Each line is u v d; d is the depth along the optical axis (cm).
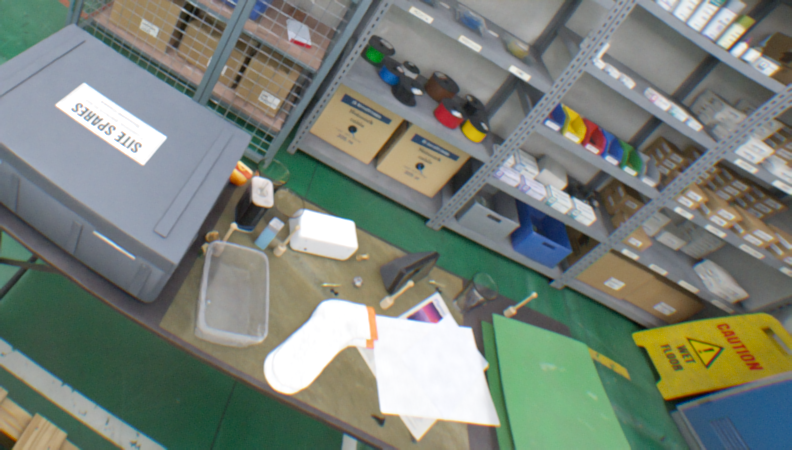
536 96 222.5
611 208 223.9
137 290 71.0
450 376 82.0
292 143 234.7
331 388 72.1
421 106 220.9
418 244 216.3
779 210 200.1
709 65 200.4
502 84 239.2
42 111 78.1
